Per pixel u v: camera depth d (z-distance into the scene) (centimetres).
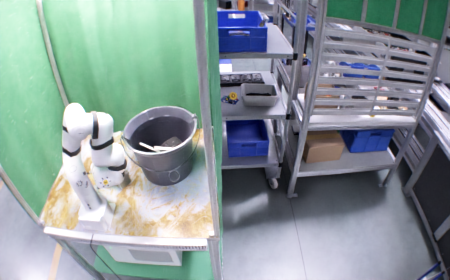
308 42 474.1
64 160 87.3
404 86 147.3
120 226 98.4
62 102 123.7
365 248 171.9
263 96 170.5
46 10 91.3
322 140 193.7
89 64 114.0
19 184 86.1
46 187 107.7
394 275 150.7
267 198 212.7
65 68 113.9
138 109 134.5
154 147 115.0
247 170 235.7
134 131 113.1
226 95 187.8
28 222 185.5
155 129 122.9
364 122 163.7
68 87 121.1
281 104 178.8
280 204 207.8
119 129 142.7
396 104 157.2
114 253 138.6
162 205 106.8
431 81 140.7
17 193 81.3
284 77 205.8
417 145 212.2
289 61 361.3
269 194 215.6
